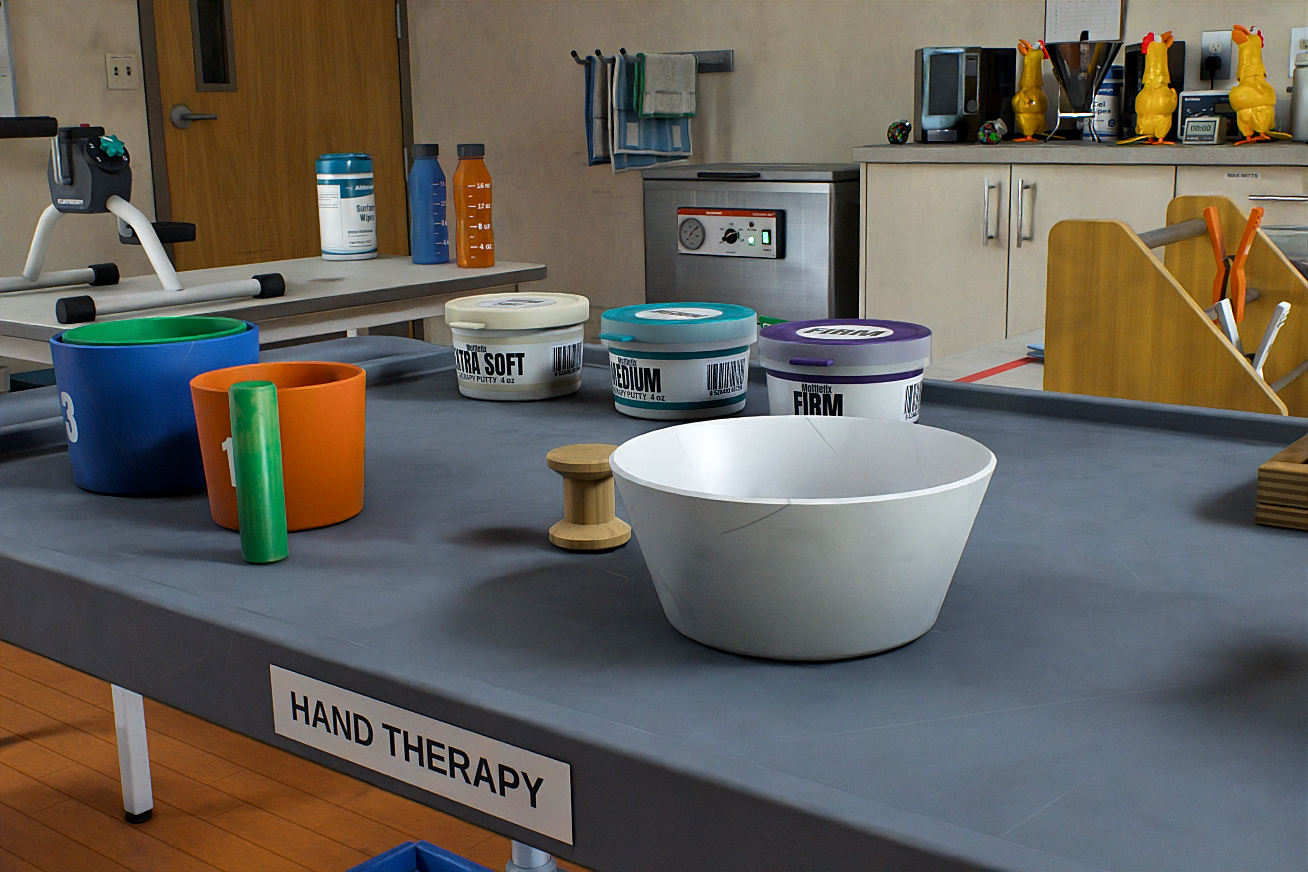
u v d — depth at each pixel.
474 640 0.443
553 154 5.562
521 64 5.582
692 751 0.334
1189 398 0.939
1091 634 0.436
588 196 5.492
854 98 4.735
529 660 0.426
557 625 0.454
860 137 4.746
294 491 0.557
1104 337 0.962
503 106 5.676
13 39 4.651
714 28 5.017
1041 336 1.716
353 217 2.880
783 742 0.367
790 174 4.286
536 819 0.358
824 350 0.658
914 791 0.339
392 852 0.813
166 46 5.055
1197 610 0.455
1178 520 0.552
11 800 2.320
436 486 0.627
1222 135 3.606
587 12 5.343
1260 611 0.453
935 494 0.400
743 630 0.417
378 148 5.812
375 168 5.812
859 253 4.357
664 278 4.639
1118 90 4.088
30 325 2.101
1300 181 3.398
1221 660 0.414
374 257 2.930
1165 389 0.946
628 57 4.647
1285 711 0.379
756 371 0.836
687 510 0.405
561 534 0.529
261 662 0.419
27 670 2.872
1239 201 3.490
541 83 5.537
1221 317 0.973
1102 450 0.665
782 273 4.363
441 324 6.101
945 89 4.028
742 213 4.372
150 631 0.453
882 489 0.484
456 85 5.810
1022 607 0.461
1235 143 3.520
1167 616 0.450
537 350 0.799
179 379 0.611
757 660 0.422
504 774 0.363
